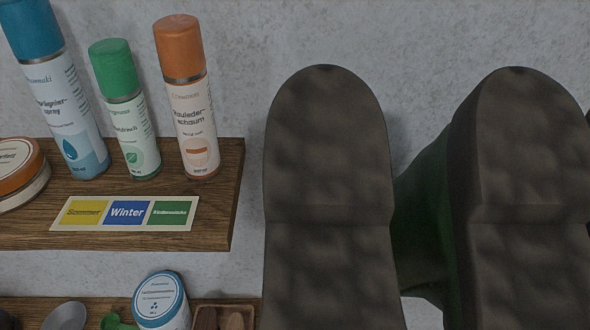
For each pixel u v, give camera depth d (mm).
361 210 197
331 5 400
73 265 684
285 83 213
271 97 469
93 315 716
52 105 371
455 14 406
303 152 202
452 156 230
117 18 406
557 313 187
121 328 683
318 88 214
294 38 422
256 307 733
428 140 512
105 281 716
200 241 378
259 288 733
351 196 195
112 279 712
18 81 451
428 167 282
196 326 656
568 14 406
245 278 712
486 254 202
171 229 381
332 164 198
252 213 600
